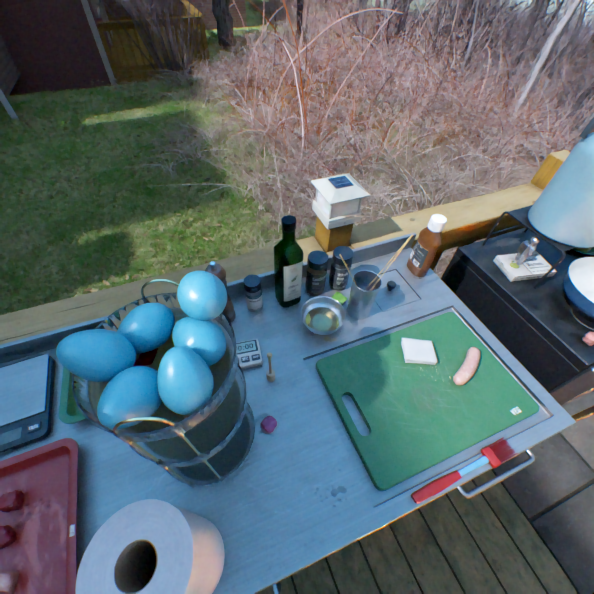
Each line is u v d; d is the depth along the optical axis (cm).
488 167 370.8
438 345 77.6
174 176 368.8
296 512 55.6
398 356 75.6
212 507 55.9
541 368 93.2
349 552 121.3
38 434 61.9
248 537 53.2
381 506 56.3
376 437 63.5
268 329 80.9
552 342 87.9
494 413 66.8
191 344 35.9
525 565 119.2
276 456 61.5
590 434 150.9
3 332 79.1
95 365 32.5
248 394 69.6
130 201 338.5
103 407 30.3
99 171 372.5
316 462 60.9
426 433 64.1
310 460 61.1
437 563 119.5
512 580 116.3
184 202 335.1
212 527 49.7
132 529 35.4
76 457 58.1
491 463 60.2
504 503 132.3
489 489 135.6
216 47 983.4
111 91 550.4
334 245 99.8
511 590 114.4
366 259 97.6
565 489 135.9
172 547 34.4
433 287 90.9
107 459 60.7
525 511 130.6
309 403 68.5
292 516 55.2
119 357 33.9
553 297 95.5
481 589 114.7
